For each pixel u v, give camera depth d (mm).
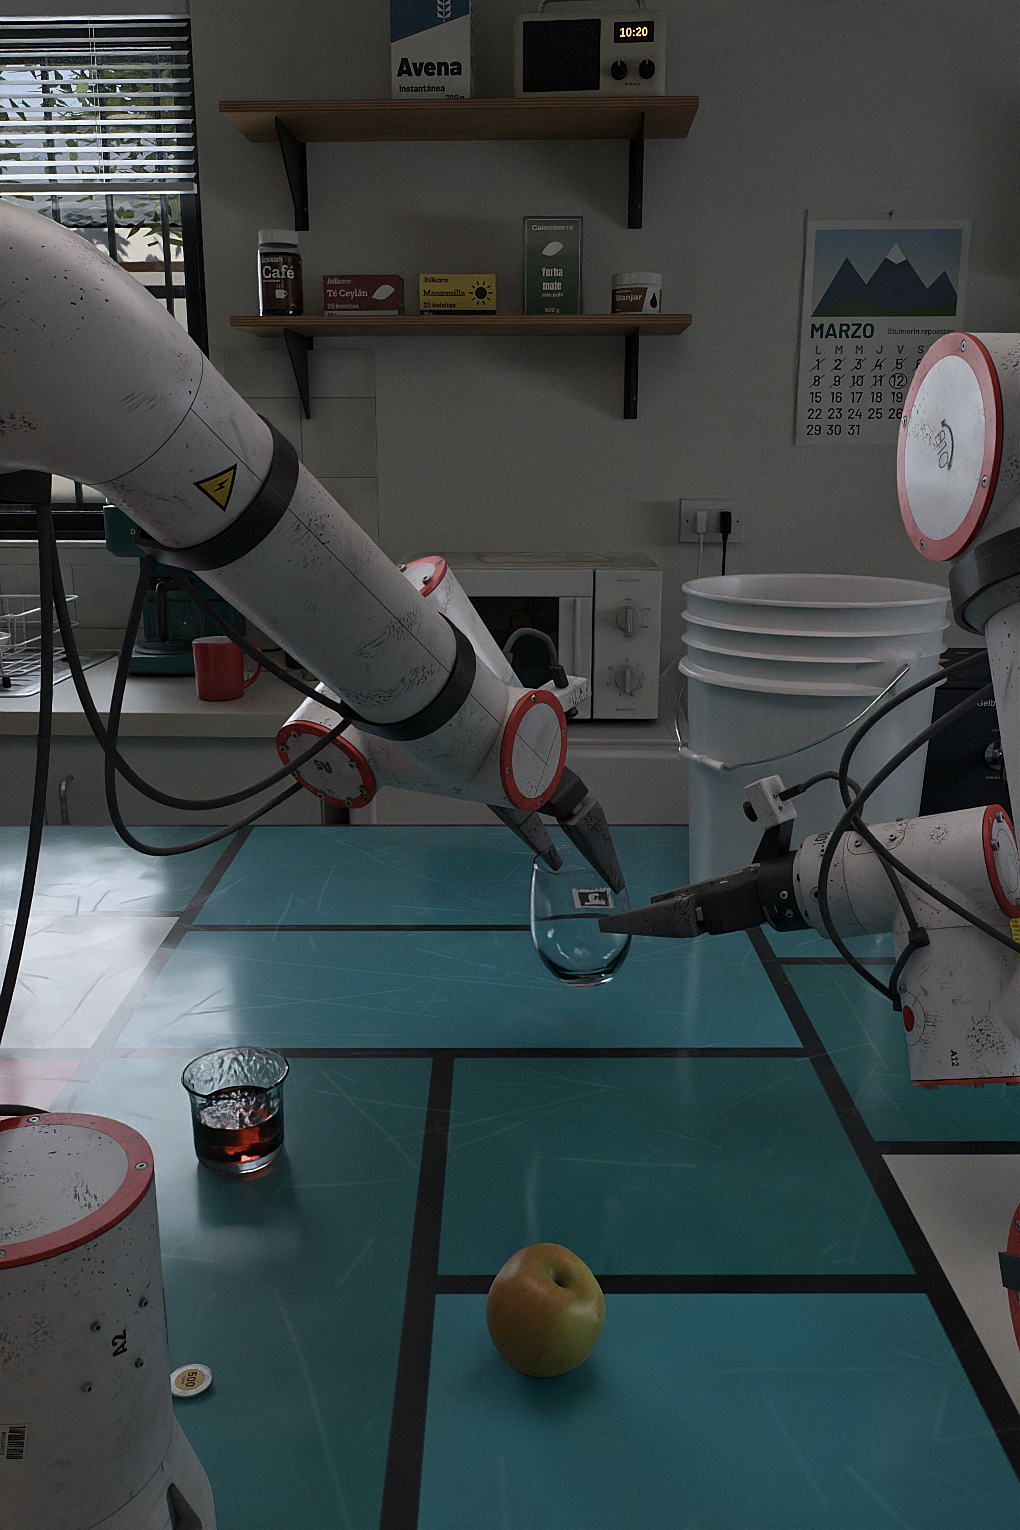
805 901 905
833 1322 772
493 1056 1107
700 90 2246
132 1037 1142
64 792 1954
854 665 1315
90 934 1381
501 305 2351
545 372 2377
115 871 1584
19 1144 580
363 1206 890
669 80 2245
